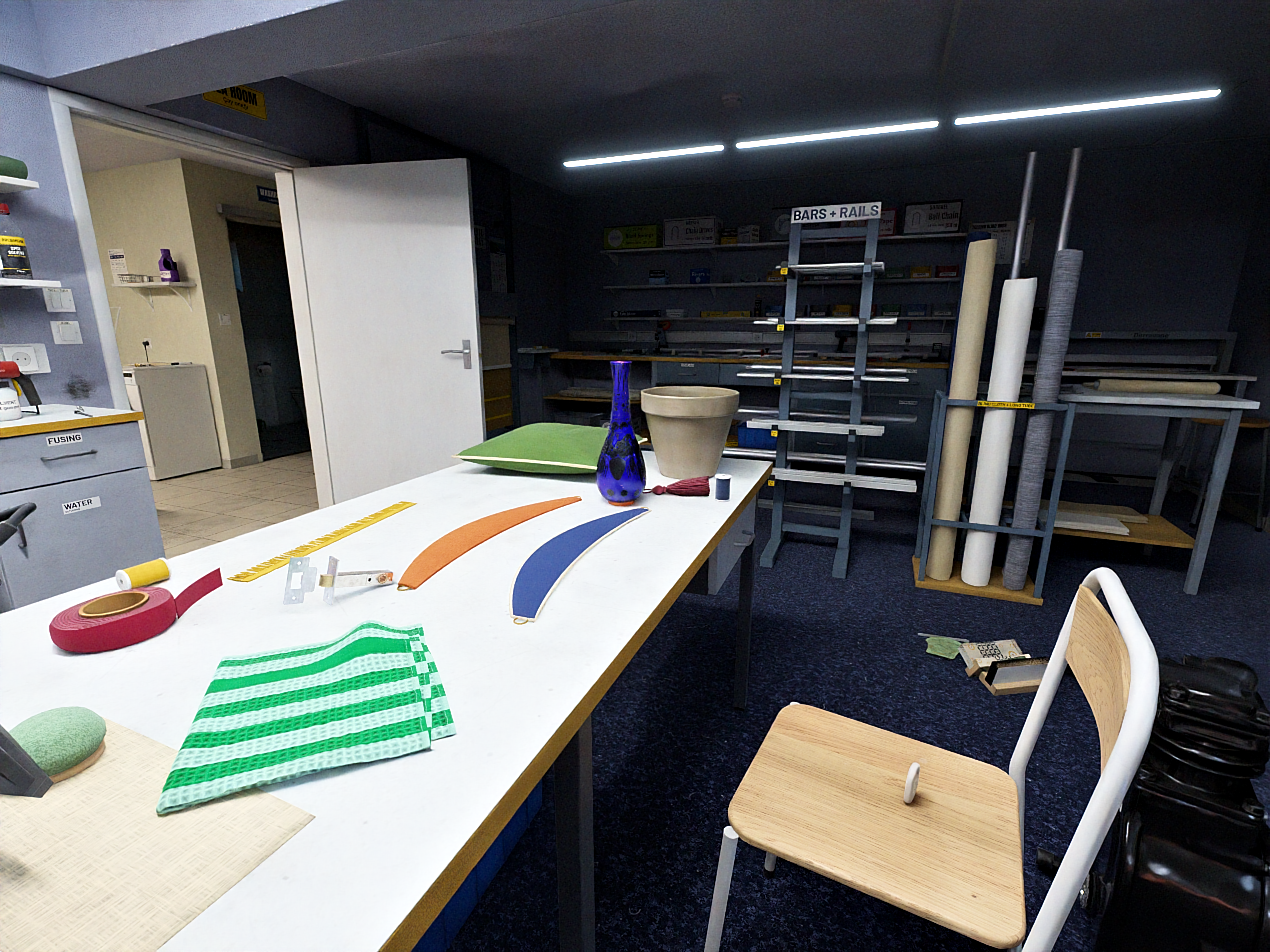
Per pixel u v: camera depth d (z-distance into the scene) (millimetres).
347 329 3212
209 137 2674
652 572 927
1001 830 848
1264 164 3787
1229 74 2856
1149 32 2449
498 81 2954
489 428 4690
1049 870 1297
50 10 2023
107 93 2239
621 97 3159
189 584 882
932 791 919
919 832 845
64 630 686
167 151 4162
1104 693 730
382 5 1618
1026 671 1914
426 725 558
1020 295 2338
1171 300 4108
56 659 684
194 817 463
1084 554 3091
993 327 4537
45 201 2189
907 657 2129
